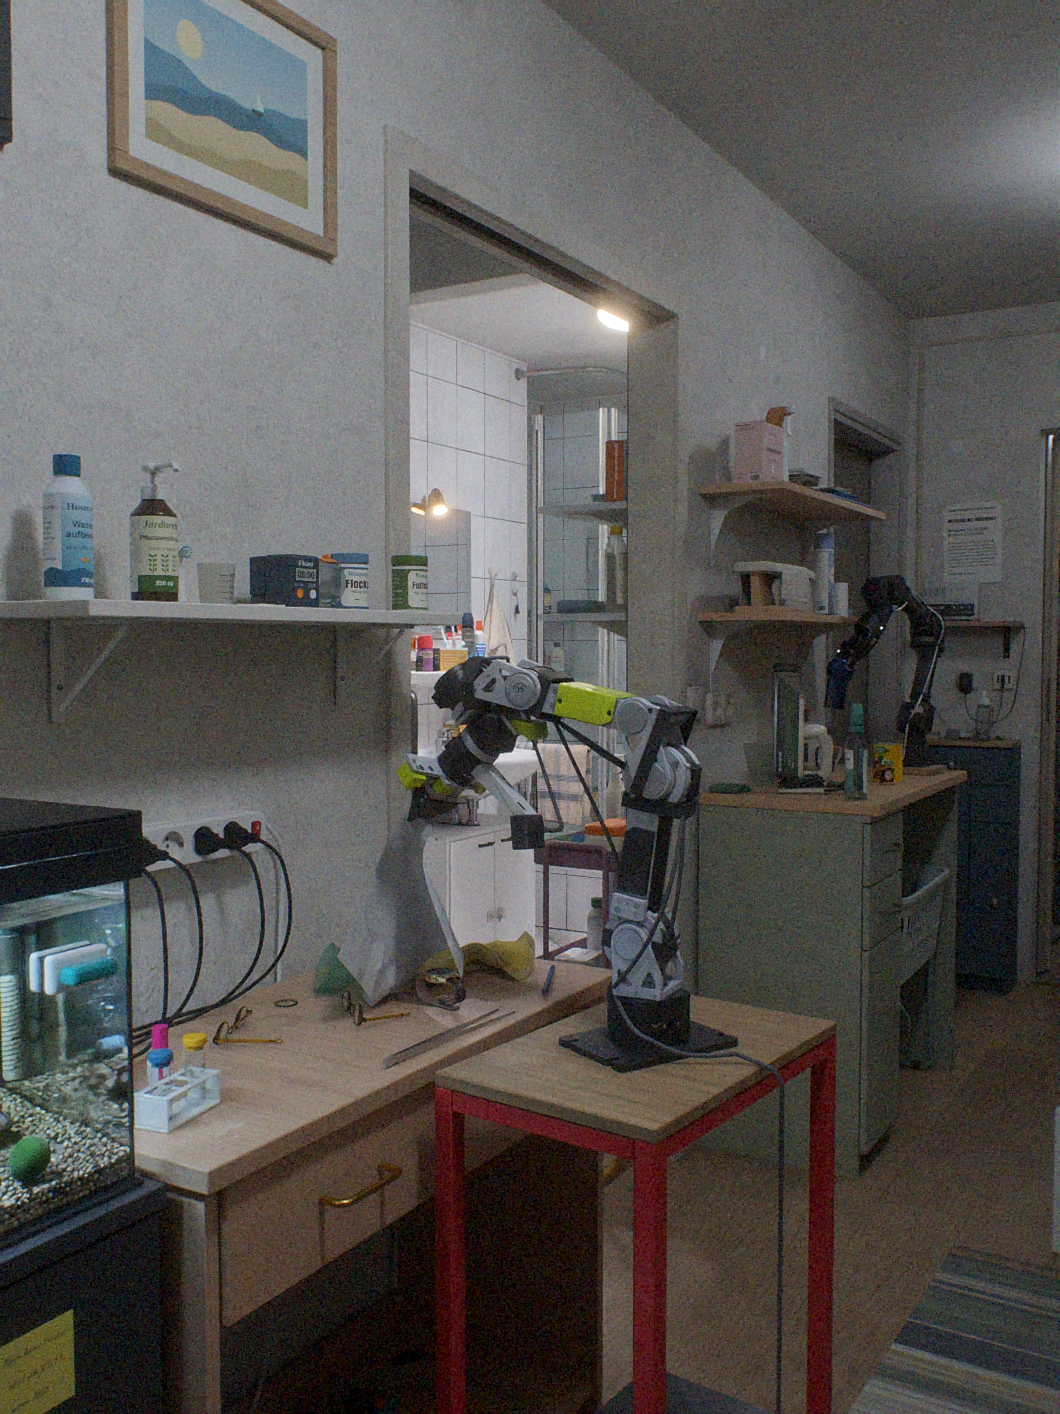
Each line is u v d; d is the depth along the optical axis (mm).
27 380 1453
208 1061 1467
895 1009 3140
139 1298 1159
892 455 4702
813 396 3841
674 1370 2174
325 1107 1320
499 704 1579
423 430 4879
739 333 3317
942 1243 2636
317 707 1904
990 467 4661
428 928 1765
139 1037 1553
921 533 4786
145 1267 1164
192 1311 1200
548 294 4439
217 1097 1330
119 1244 1137
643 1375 1285
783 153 3166
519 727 1570
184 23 1636
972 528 4700
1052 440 4708
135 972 1613
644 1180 1276
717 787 3140
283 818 1845
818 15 2470
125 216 1569
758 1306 2385
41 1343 1066
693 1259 2569
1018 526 4620
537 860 3254
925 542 4791
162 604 1413
